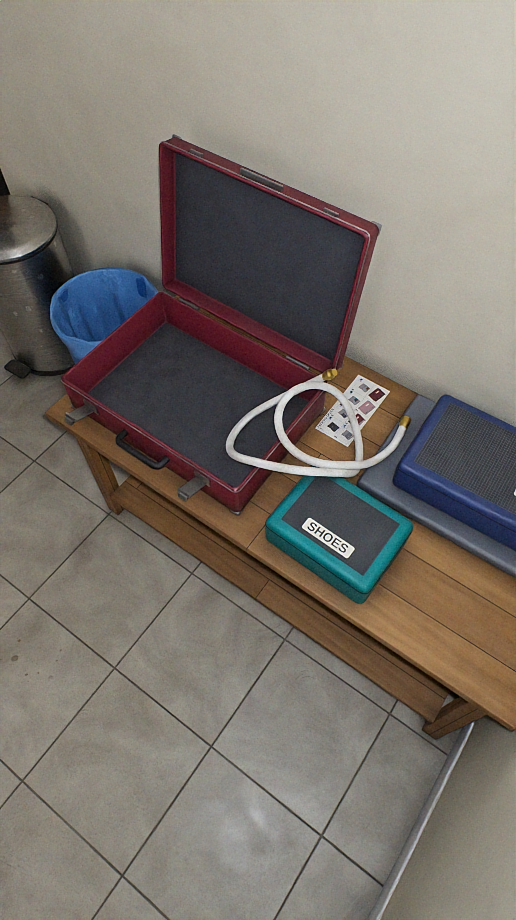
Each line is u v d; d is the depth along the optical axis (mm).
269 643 1658
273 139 1217
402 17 916
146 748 1518
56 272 1850
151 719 1554
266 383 1464
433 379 1434
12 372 2100
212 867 1389
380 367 1517
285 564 1229
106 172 1617
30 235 1735
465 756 1386
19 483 1917
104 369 1457
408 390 1469
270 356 1402
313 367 1355
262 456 1354
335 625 1556
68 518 1854
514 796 959
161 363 1495
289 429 1278
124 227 1749
